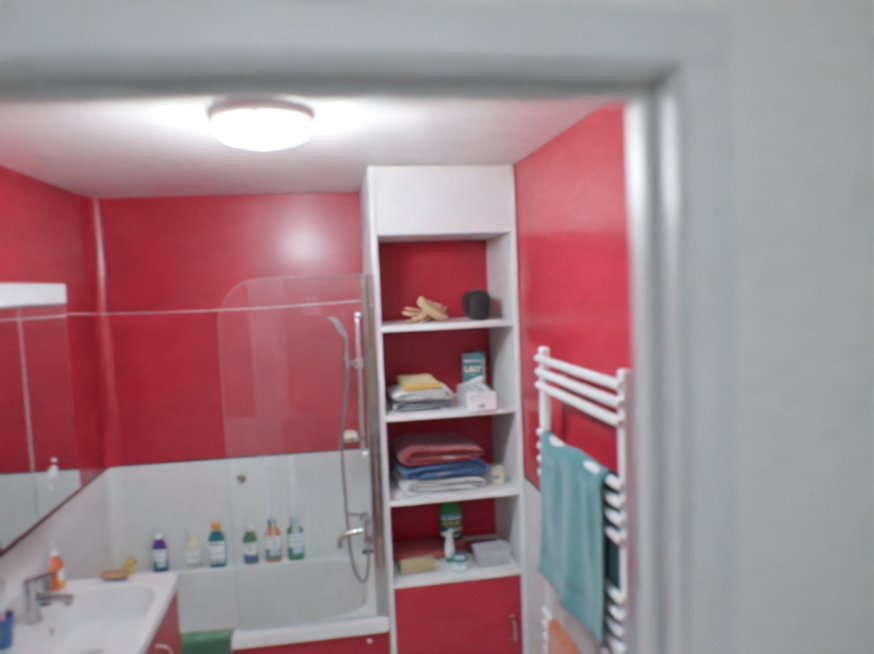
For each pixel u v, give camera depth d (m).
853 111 0.660
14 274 2.109
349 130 1.829
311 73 0.589
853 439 0.683
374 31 0.565
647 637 0.711
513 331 2.508
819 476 0.679
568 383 1.754
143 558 2.960
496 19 0.581
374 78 0.612
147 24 0.534
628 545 1.476
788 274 0.658
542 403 2.024
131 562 2.901
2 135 1.679
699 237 0.627
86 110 1.501
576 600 1.713
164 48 0.540
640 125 0.672
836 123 0.657
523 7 0.584
